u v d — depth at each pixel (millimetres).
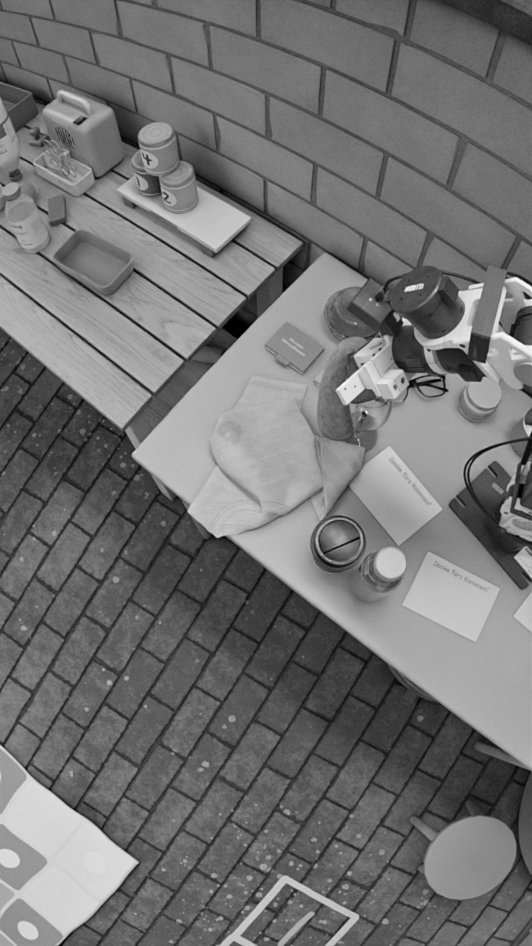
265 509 1114
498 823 1386
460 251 1035
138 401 1221
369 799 1662
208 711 1732
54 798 1640
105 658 1769
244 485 1122
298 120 1003
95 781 1670
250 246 1317
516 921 1528
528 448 920
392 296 637
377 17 687
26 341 1258
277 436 1168
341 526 1013
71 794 1656
